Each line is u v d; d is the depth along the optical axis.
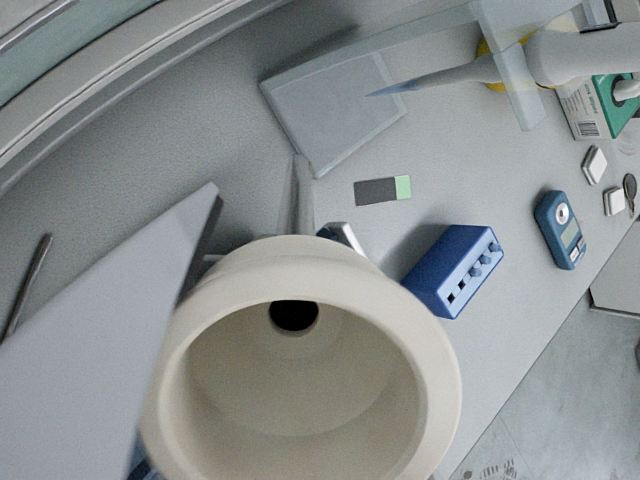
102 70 0.172
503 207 0.714
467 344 0.711
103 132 0.341
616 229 0.961
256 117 0.438
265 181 0.460
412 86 0.376
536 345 0.832
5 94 0.134
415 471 0.057
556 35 0.280
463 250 0.592
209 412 0.060
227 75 0.407
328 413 0.070
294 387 0.071
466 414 0.737
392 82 0.540
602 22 0.781
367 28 0.500
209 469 0.053
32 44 0.109
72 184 0.332
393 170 0.567
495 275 0.728
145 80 0.319
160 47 0.204
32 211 0.312
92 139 0.335
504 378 0.786
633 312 2.555
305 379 0.072
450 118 0.612
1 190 0.252
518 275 0.766
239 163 0.437
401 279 0.606
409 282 0.595
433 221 0.625
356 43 0.495
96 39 0.166
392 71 0.536
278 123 0.456
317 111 0.483
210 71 0.395
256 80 0.429
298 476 0.061
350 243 0.400
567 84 0.610
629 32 0.248
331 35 0.472
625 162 0.947
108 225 0.362
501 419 2.345
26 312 0.323
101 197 0.353
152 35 0.184
